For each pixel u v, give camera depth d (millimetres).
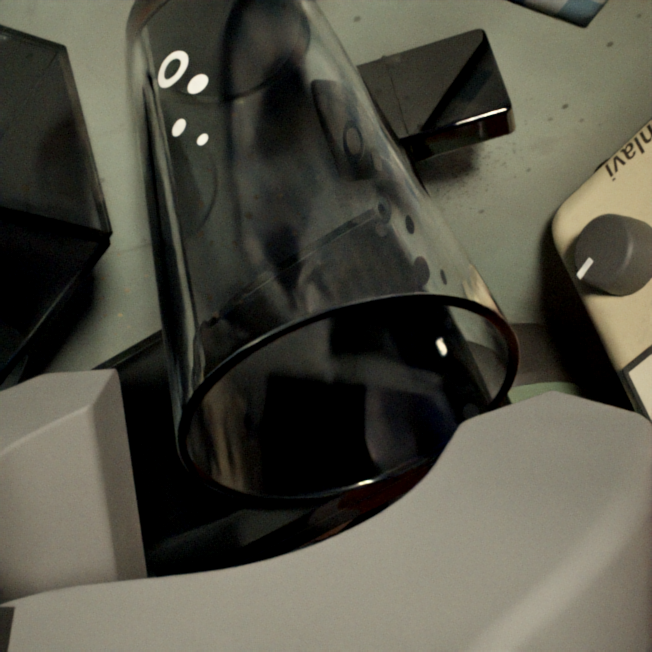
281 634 136
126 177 468
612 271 482
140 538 235
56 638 137
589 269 490
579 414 192
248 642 135
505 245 562
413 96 441
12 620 141
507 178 527
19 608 143
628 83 501
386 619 137
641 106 514
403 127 435
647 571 172
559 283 596
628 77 499
